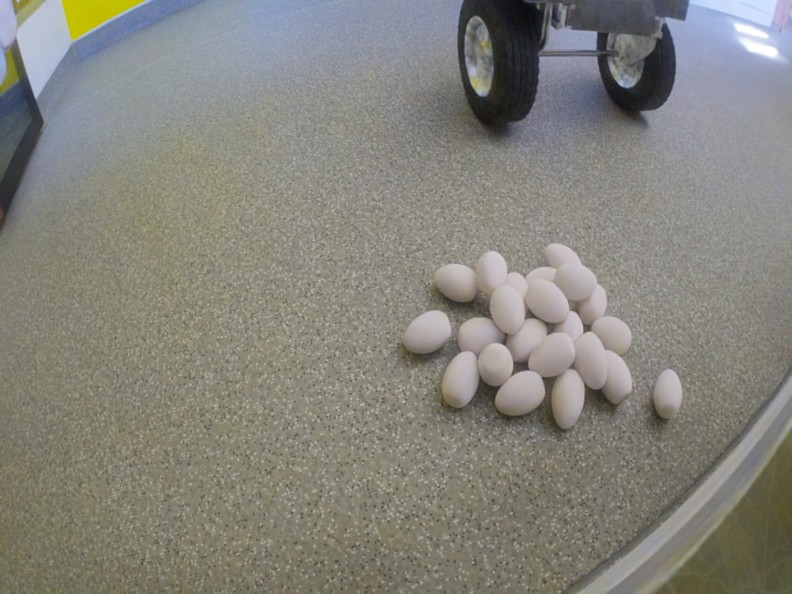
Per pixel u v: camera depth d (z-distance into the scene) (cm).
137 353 58.7
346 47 113.0
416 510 47.6
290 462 50.6
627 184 80.1
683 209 76.7
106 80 120.8
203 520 45.6
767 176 87.3
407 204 75.6
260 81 103.9
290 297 64.7
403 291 65.1
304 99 96.9
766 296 63.9
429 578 43.1
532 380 51.5
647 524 44.1
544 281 57.3
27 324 61.0
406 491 48.9
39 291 65.7
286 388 56.3
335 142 86.3
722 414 51.6
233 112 95.7
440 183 78.7
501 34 70.7
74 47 136.3
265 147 86.4
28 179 90.4
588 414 53.6
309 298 64.5
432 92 97.3
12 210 82.7
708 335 59.6
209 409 54.2
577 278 56.5
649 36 72.4
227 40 123.8
